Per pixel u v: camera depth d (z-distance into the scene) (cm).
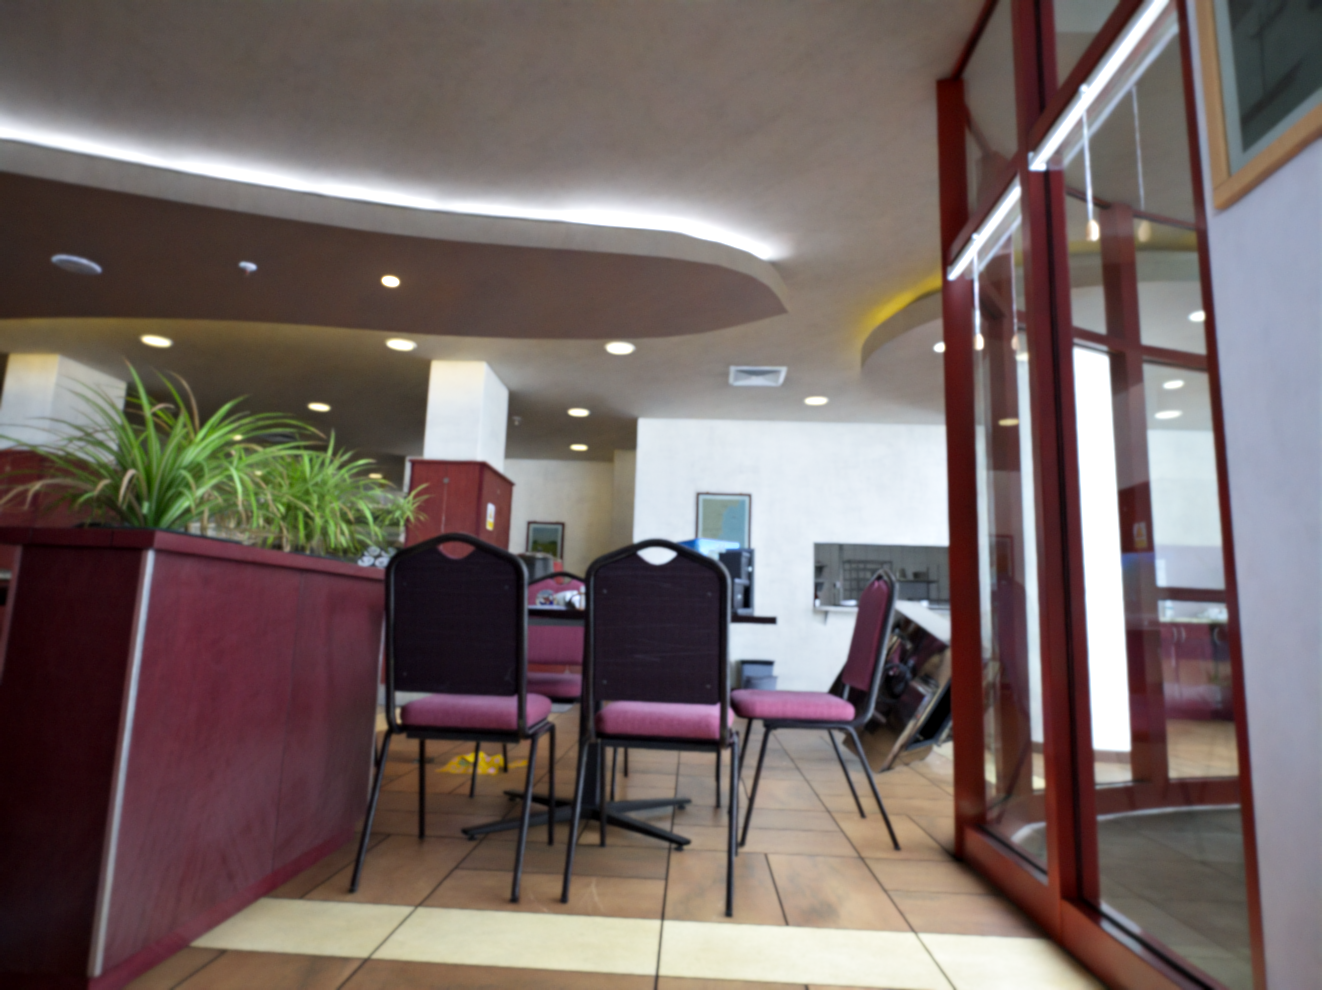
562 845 249.9
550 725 239.2
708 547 311.5
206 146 353.3
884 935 185.3
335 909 189.4
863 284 474.2
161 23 278.3
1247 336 124.8
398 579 213.0
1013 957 174.8
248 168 370.2
